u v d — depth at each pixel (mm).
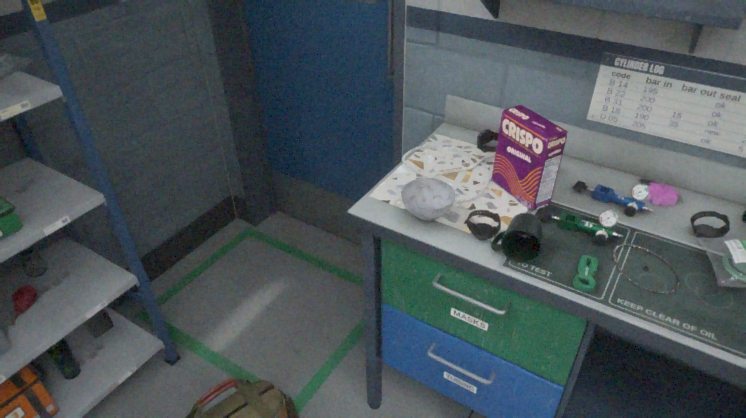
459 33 1562
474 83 1622
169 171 2306
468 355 1431
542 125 1255
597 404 1615
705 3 1084
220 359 2089
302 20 2050
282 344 2142
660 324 1055
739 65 1227
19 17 1620
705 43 1241
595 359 1743
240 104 2348
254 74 2345
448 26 1569
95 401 1806
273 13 2111
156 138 2192
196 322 2239
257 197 2661
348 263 2508
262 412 1570
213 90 2331
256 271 2475
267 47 2228
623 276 1160
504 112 1315
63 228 1927
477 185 1434
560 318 1182
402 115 1833
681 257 1205
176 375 2034
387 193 1411
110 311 2108
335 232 2645
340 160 2351
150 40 2023
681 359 1083
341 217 2557
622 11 1118
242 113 2377
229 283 2416
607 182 1441
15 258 1853
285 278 2436
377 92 2037
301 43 2115
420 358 1561
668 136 1389
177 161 2326
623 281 1148
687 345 1016
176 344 2150
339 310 2280
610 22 1326
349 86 2097
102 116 1957
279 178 2660
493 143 1609
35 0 1247
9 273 1798
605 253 1219
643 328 1050
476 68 1592
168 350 2031
